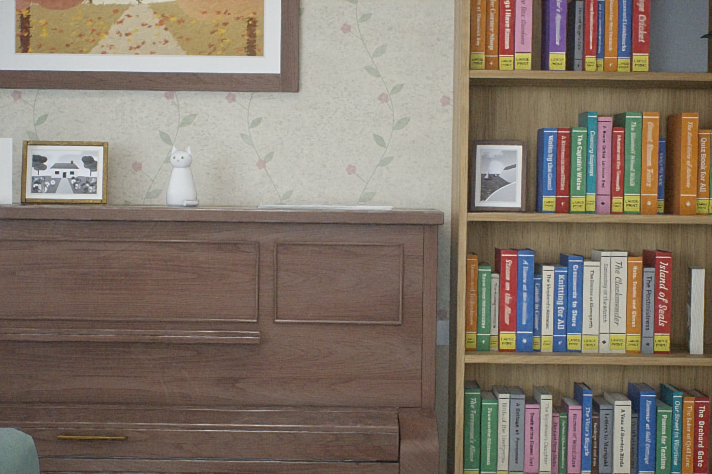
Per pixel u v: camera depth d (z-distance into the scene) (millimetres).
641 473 3367
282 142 3571
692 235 3550
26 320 3210
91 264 3204
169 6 3534
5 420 2988
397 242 3202
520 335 3351
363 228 3200
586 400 3358
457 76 3381
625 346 3364
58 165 3394
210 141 3572
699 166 3344
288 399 3216
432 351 3211
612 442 3382
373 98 3567
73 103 3568
